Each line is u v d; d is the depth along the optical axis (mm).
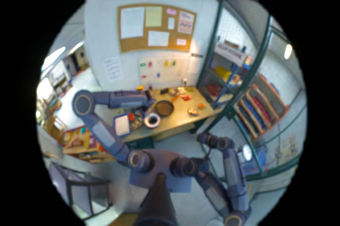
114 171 1011
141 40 536
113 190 768
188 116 888
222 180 962
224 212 87
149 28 467
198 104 1031
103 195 534
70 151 351
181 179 441
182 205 817
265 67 889
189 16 436
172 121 823
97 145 555
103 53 448
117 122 713
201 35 654
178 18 446
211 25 542
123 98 266
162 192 115
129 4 193
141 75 834
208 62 1021
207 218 564
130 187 912
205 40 717
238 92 639
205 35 658
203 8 350
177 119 845
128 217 419
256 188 695
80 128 583
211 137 339
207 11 380
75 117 1376
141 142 817
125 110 802
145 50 640
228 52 583
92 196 397
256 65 363
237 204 78
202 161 347
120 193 779
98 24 199
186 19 464
